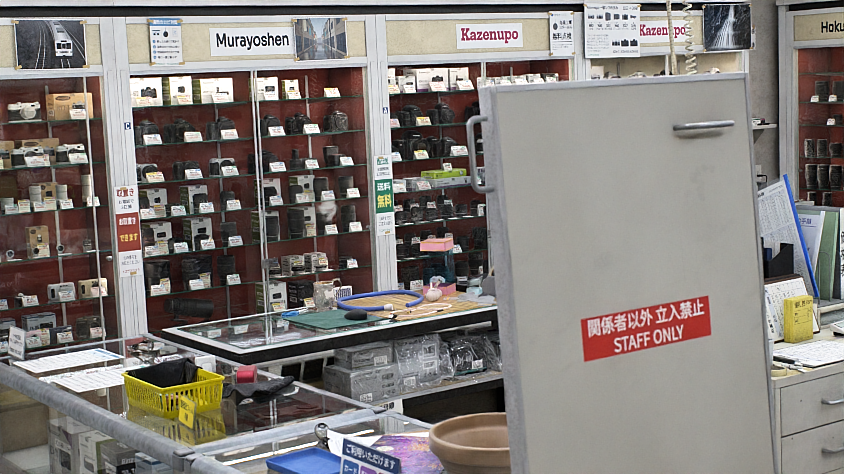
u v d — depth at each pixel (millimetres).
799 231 4265
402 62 6610
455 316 4754
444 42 6756
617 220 2190
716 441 2323
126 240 5820
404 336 4630
